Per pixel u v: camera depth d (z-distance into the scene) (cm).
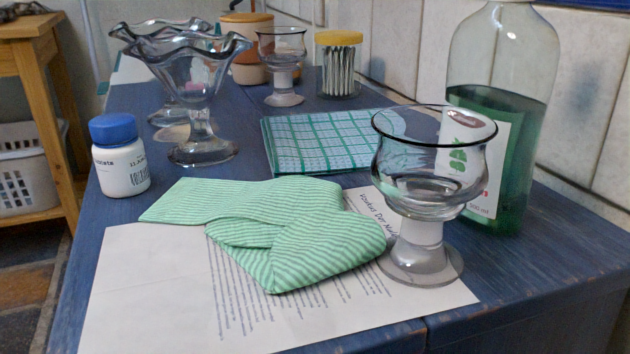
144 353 24.7
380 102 66.9
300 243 31.3
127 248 33.8
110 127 38.3
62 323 27.0
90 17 186.5
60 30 184.8
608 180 38.3
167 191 41.3
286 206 36.5
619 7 35.1
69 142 203.9
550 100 42.8
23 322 142.5
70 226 168.4
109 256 32.9
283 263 28.9
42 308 148.4
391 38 69.5
